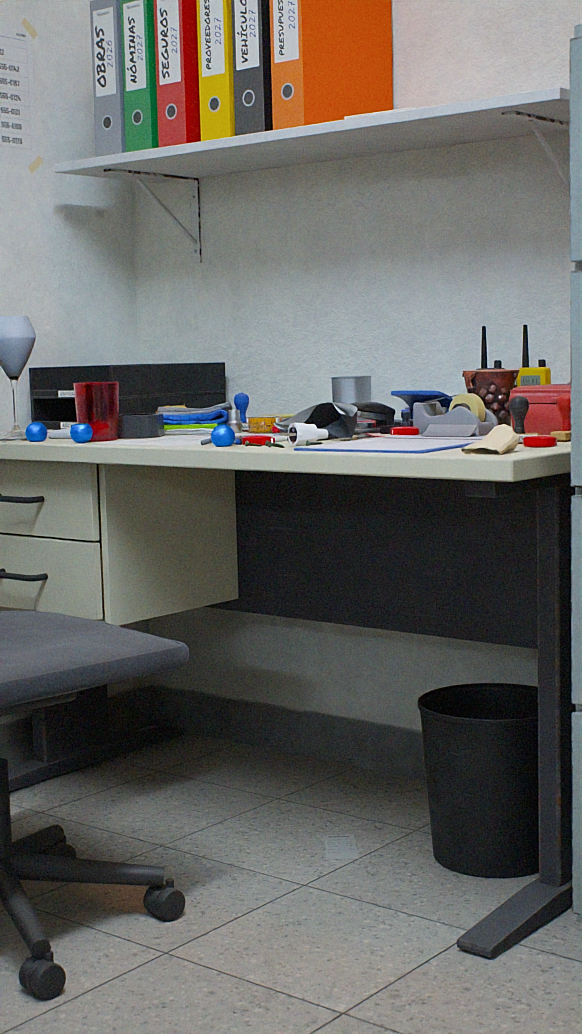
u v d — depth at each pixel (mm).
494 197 2710
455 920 2231
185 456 2318
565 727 2241
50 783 3002
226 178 3124
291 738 3175
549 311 2662
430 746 2438
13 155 3031
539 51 2620
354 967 2071
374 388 2933
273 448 2262
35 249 3092
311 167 2975
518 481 2078
